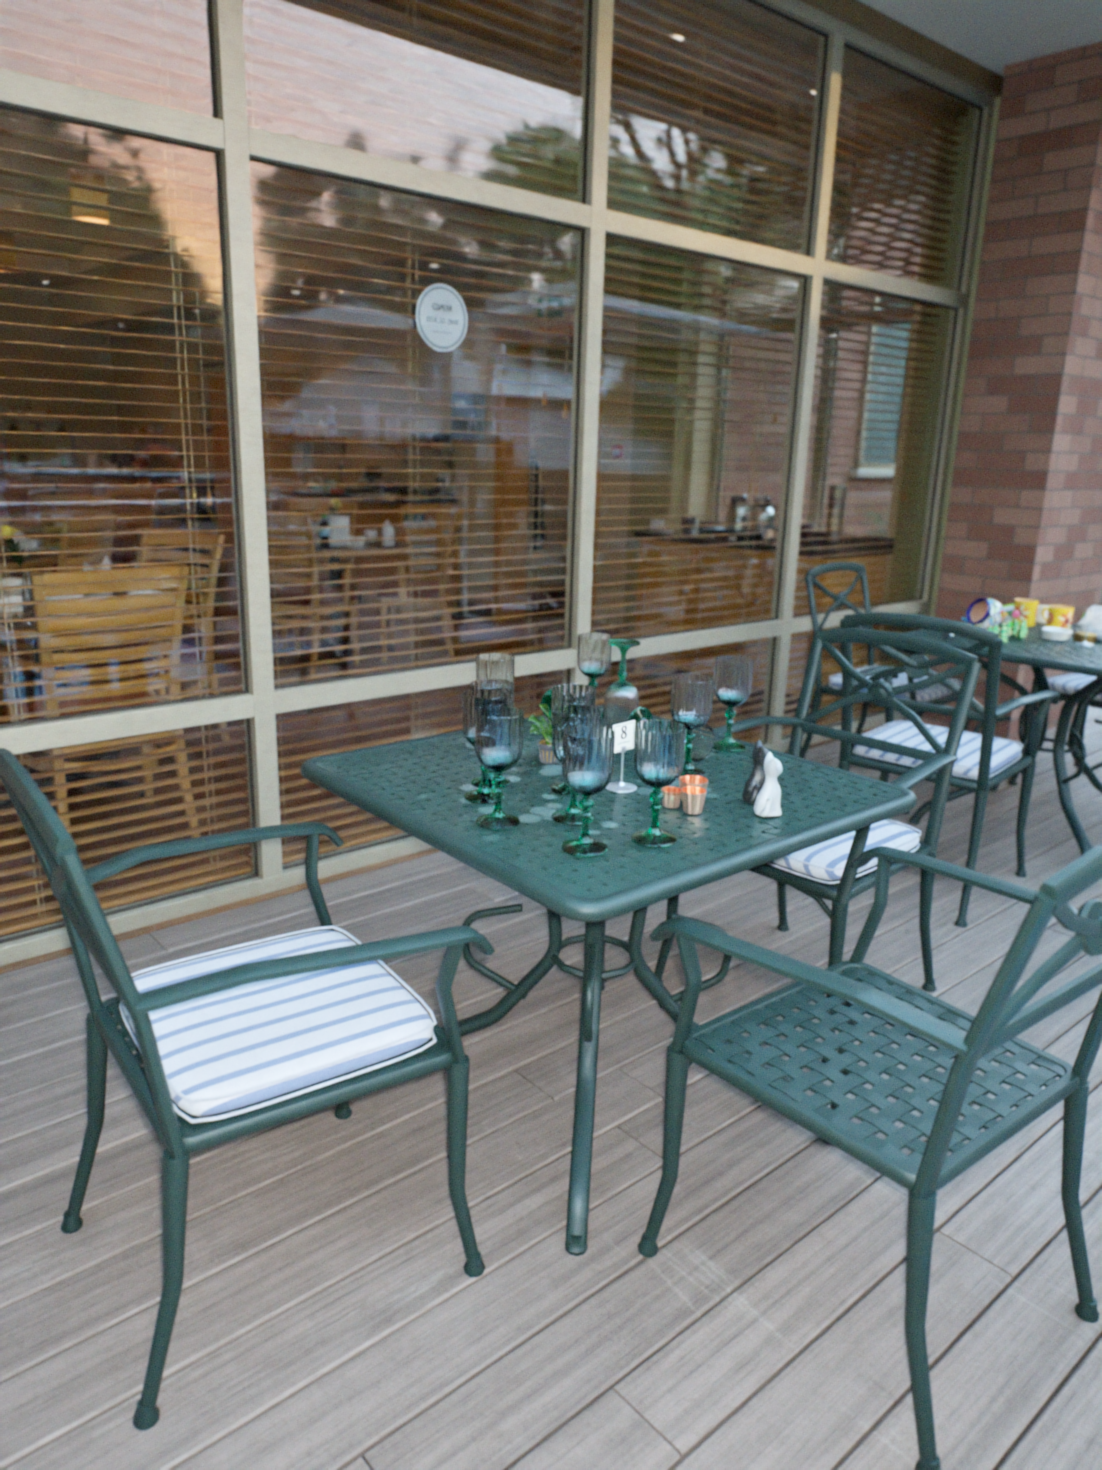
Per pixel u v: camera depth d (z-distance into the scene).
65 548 5.187
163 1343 1.458
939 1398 1.546
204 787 3.168
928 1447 1.414
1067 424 4.795
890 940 3.008
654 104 3.733
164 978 1.748
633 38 3.593
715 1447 1.461
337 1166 2.007
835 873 2.315
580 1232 1.807
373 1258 1.785
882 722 5.422
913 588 5.549
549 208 3.336
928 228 5.021
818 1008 1.805
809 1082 1.592
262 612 2.990
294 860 3.465
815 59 4.203
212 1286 1.714
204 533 4.546
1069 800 3.706
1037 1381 1.579
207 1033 1.587
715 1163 2.045
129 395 13.537
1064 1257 1.827
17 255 11.471
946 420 5.215
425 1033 1.638
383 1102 2.206
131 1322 1.640
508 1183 1.976
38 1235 1.814
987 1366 1.603
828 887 2.307
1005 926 3.118
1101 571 5.420
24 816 1.524
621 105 3.622
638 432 6.803
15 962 2.747
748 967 2.827
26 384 13.228
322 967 1.418
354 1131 2.110
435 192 3.058
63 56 7.568
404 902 3.171
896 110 4.658
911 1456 1.455
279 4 6.564
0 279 12.336
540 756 2.134
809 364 4.375
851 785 2.052
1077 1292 1.701
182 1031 1.594
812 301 4.297
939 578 5.259
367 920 3.046
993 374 4.894
